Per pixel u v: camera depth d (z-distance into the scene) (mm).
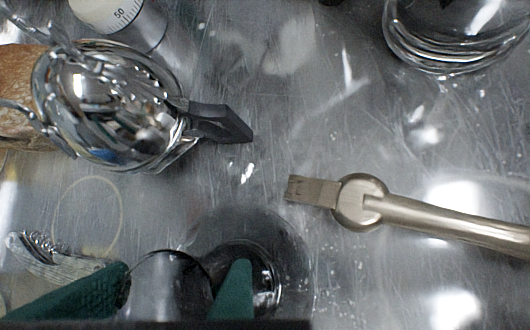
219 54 255
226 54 252
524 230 132
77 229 260
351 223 157
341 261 188
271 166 217
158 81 163
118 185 257
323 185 166
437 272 171
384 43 211
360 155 199
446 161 182
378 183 157
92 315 116
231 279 111
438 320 166
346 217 158
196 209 228
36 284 260
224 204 222
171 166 244
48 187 282
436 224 143
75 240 258
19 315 88
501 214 168
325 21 230
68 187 274
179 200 235
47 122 146
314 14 234
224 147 233
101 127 146
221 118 181
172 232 230
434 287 170
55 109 139
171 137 176
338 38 223
